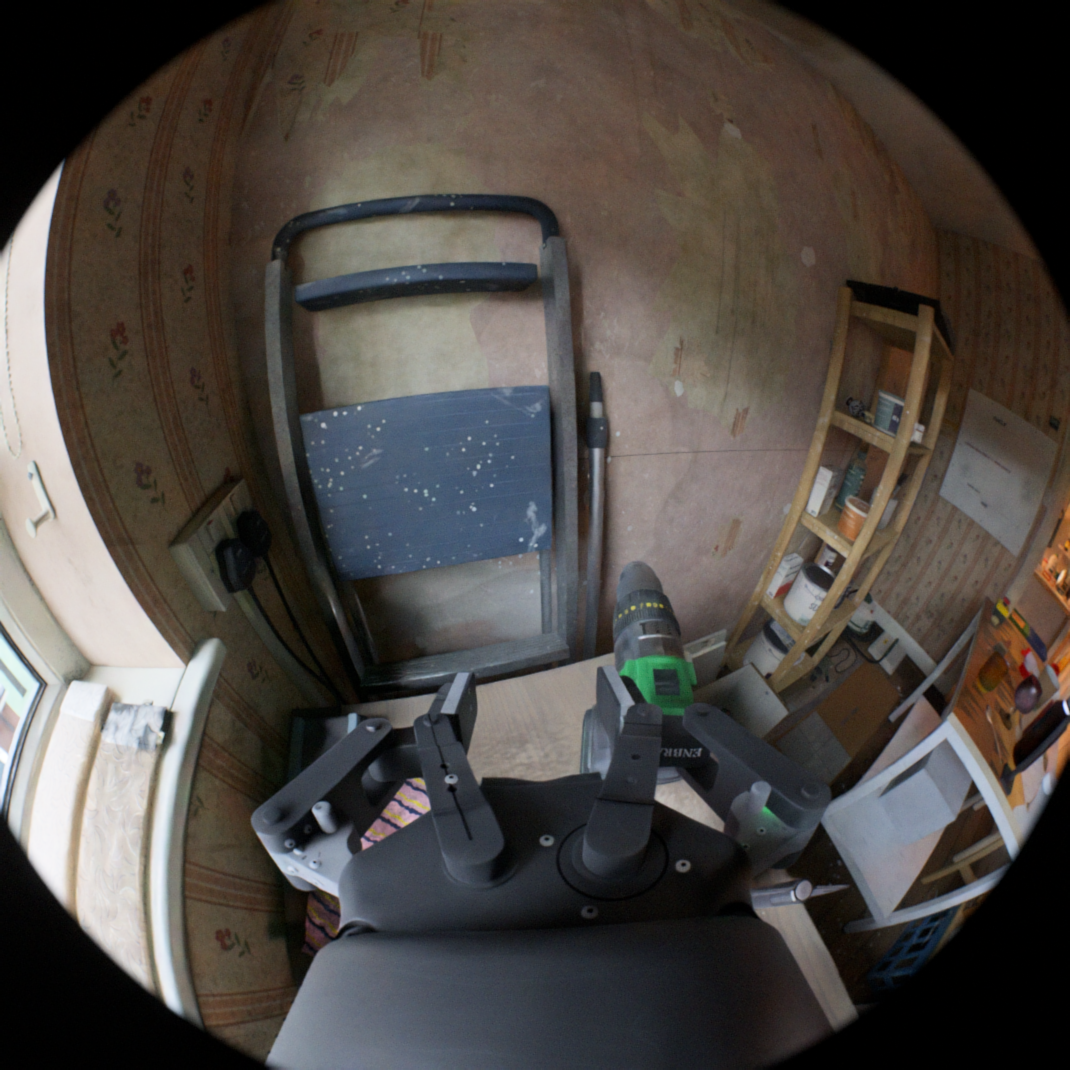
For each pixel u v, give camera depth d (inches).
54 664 4.10
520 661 23.28
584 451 23.19
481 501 18.54
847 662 46.70
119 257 3.14
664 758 3.59
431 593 26.24
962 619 29.45
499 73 7.37
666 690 7.67
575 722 15.56
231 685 10.67
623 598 11.32
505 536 19.79
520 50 6.08
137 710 5.61
